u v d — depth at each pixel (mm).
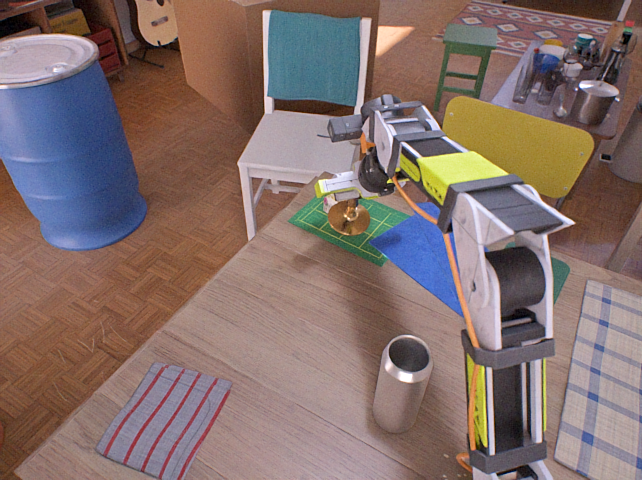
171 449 657
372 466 659
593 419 691
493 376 482
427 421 709
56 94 1589
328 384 751
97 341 1681
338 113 2942
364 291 895
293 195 2323
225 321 838
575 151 1214
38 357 1629
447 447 681
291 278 916
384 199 1104
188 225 2146
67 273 1918
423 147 549
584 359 783
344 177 747
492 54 3682
